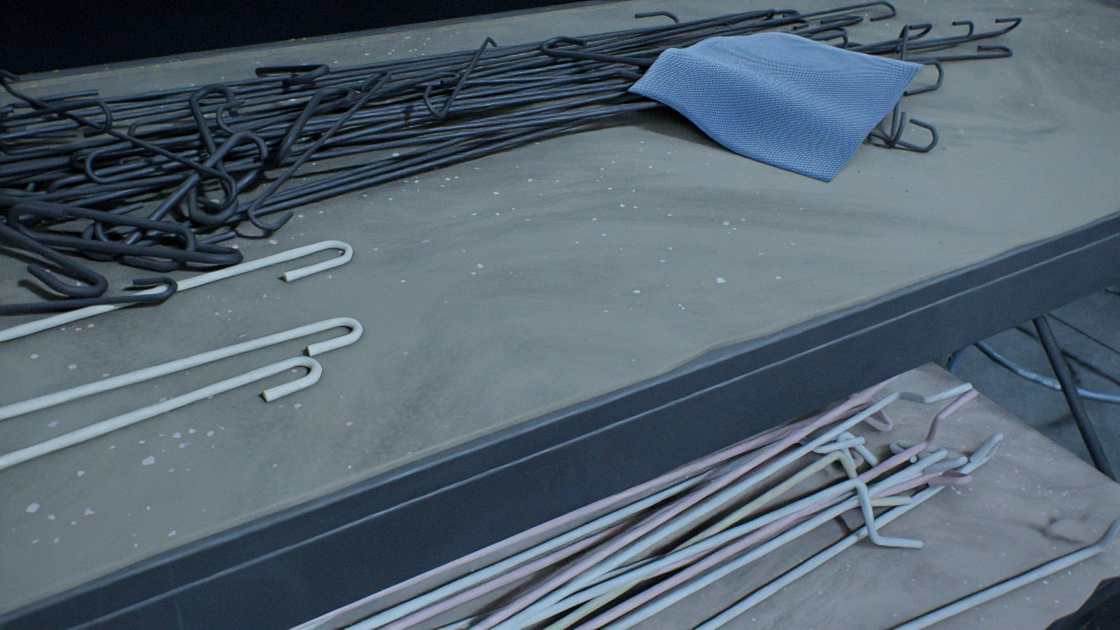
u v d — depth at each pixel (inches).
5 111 22.19
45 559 13.73
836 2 41.51
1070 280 25.36
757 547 42.89
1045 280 24.57
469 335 18.91
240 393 17.11
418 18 38.17
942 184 25.75
